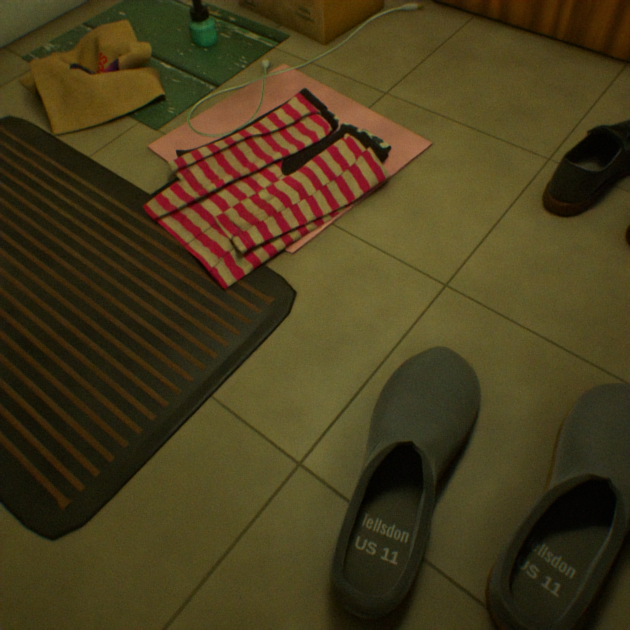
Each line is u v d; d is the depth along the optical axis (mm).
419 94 974
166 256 785
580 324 692
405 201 828
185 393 662
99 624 530
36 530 580
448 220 802
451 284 737
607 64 997
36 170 904
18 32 1141
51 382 679
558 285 728
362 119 936
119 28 1046
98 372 683
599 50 1005
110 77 947
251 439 628
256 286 747
